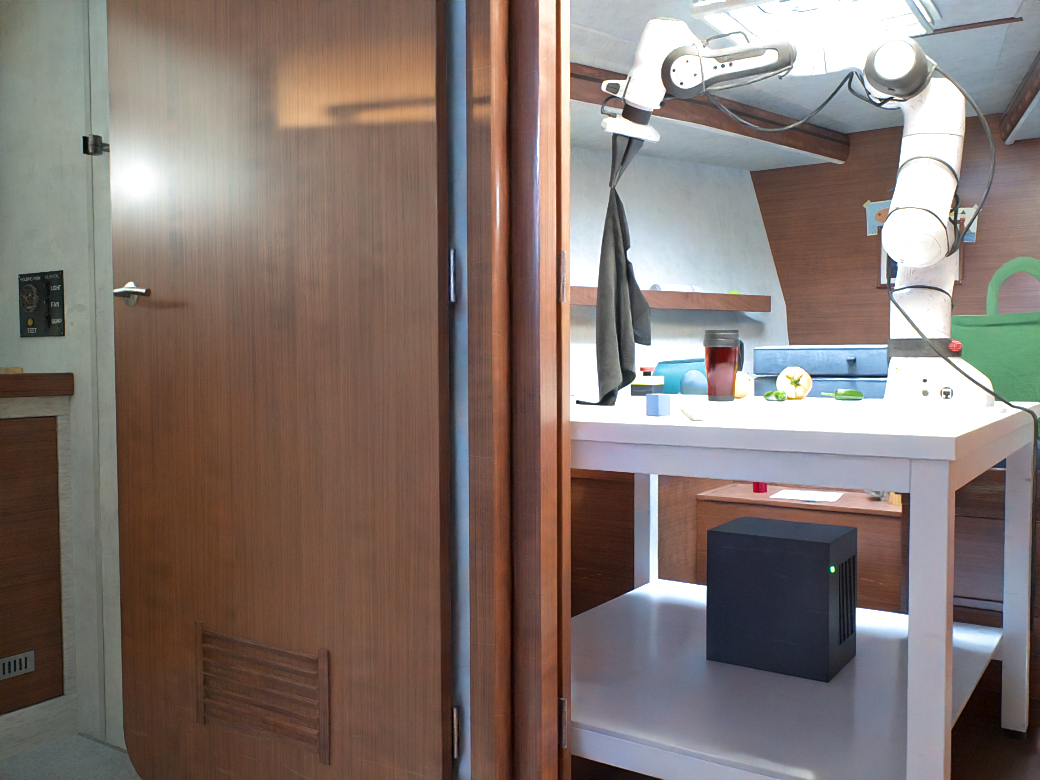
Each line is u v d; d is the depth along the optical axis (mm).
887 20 2991
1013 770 1971
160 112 1775
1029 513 2098
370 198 1498
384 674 1521
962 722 2230
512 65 1424
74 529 2156
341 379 1547
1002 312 4000
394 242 1474
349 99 1514
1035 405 2054
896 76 1735
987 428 1494
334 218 1542
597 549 2850
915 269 1847
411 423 1470
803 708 1692
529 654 1445
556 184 1493
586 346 3840
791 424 1486
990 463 1595
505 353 1425
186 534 1781
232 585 1715
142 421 1842
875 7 2992
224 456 1713
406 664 1495
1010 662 2130
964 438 1321
